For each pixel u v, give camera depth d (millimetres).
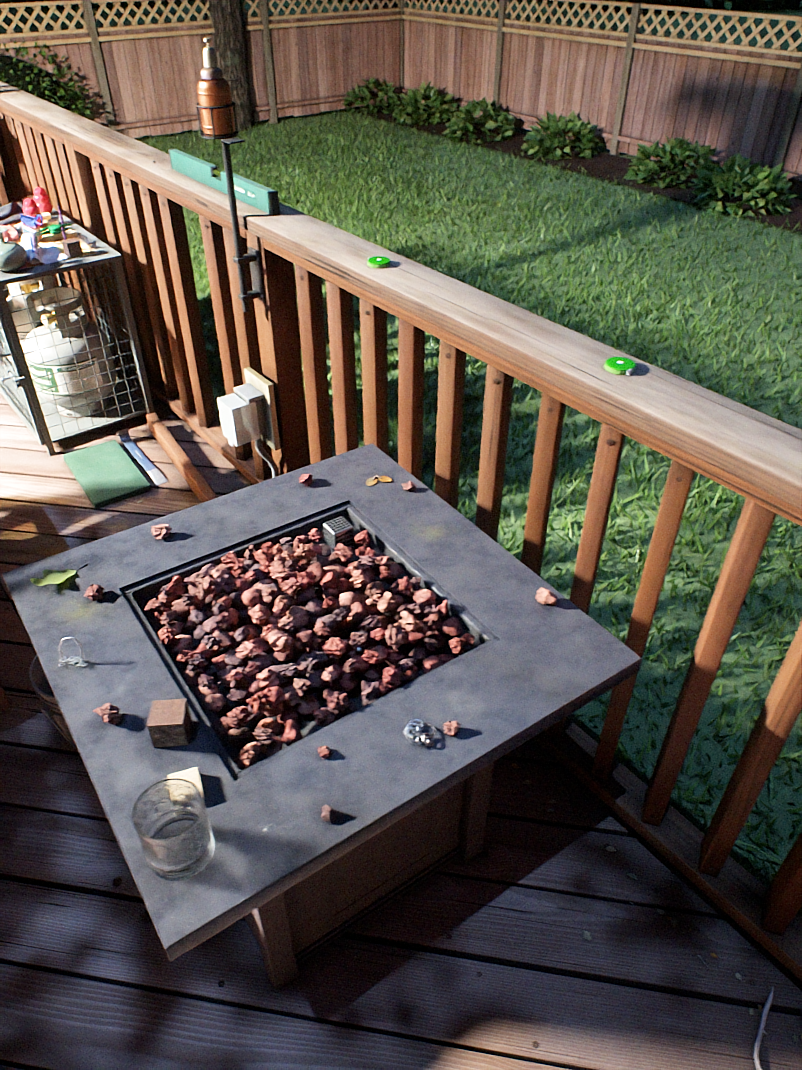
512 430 4335
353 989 1490
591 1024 1443
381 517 1559
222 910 939
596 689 1220
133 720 1162
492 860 1696
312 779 1082
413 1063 1393
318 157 9299
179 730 1104
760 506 1147
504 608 1352
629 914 1603
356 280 1700
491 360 1486
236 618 1334
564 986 1494
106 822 1766
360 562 1440
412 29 11272
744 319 5509
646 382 1276
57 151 3085
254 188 2019
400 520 1551
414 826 1494
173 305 2812
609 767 1723
